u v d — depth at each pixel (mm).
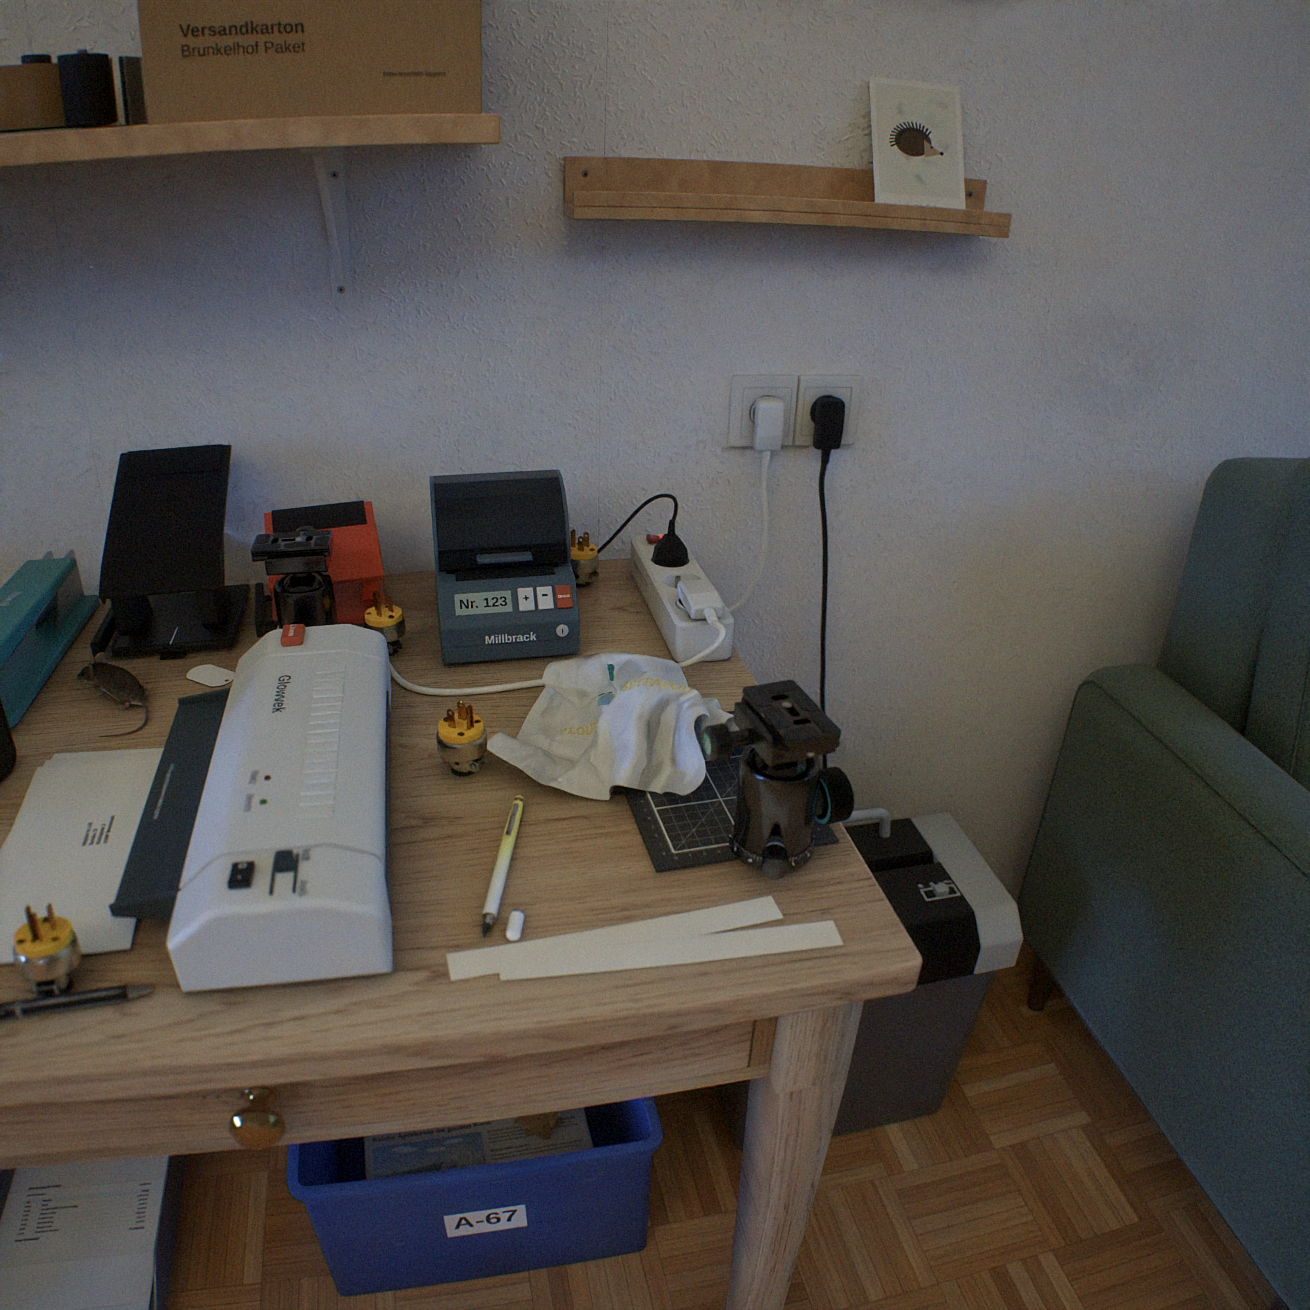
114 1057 501
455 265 955
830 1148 1288
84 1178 1151
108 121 671
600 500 1112
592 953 597
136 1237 1091
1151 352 1183
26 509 956
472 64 689
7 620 799
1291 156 1095
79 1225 1094
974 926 1150
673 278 1012
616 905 637
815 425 1108
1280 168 1100
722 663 923
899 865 1241
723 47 910
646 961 594
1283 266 1166
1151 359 1188
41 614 877
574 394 1047
